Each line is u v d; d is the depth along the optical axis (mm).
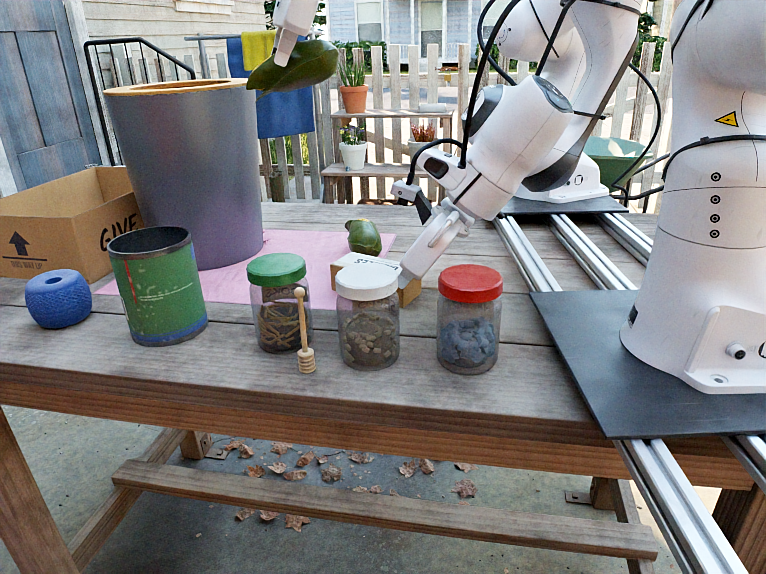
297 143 3774
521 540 1091
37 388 763
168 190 840
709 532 370
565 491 1441
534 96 611
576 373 546
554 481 1483
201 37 3038
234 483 1246
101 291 852
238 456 1611
